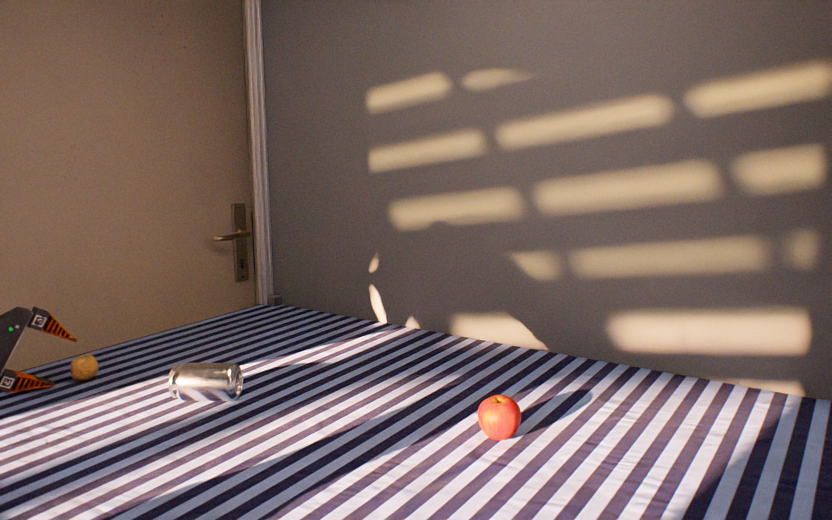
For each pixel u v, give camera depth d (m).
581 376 1.302
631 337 1.347
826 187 1.129
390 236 1.639
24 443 1.034
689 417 1.109
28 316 1.206
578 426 1.079
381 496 0.874
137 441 1.038
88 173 1.757
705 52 1.201
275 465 0.959
